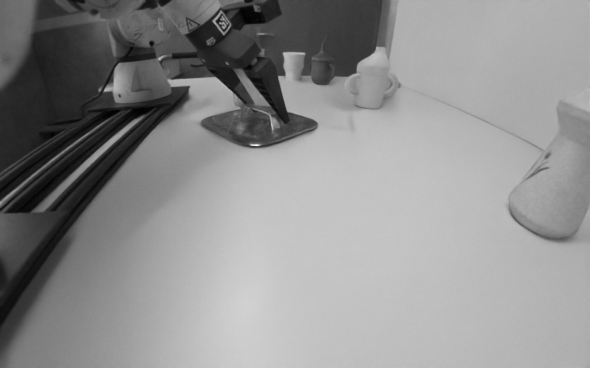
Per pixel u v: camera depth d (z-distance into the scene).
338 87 0.746
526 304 0.140
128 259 0.171
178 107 0.524
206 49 0.297
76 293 0.142
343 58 1.924
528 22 0.379
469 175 0.294
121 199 0.234
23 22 0.059
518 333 0.124
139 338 0.123
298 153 0.332
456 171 0.302
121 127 0.406
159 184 0.259
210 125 0.403
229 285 0.158
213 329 0.132
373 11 1.747
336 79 0.881
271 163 0.306
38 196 0.219
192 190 0.252
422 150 0.355
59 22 1.549
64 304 0.134
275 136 0.373
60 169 0.255
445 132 0.432
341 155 0.330
